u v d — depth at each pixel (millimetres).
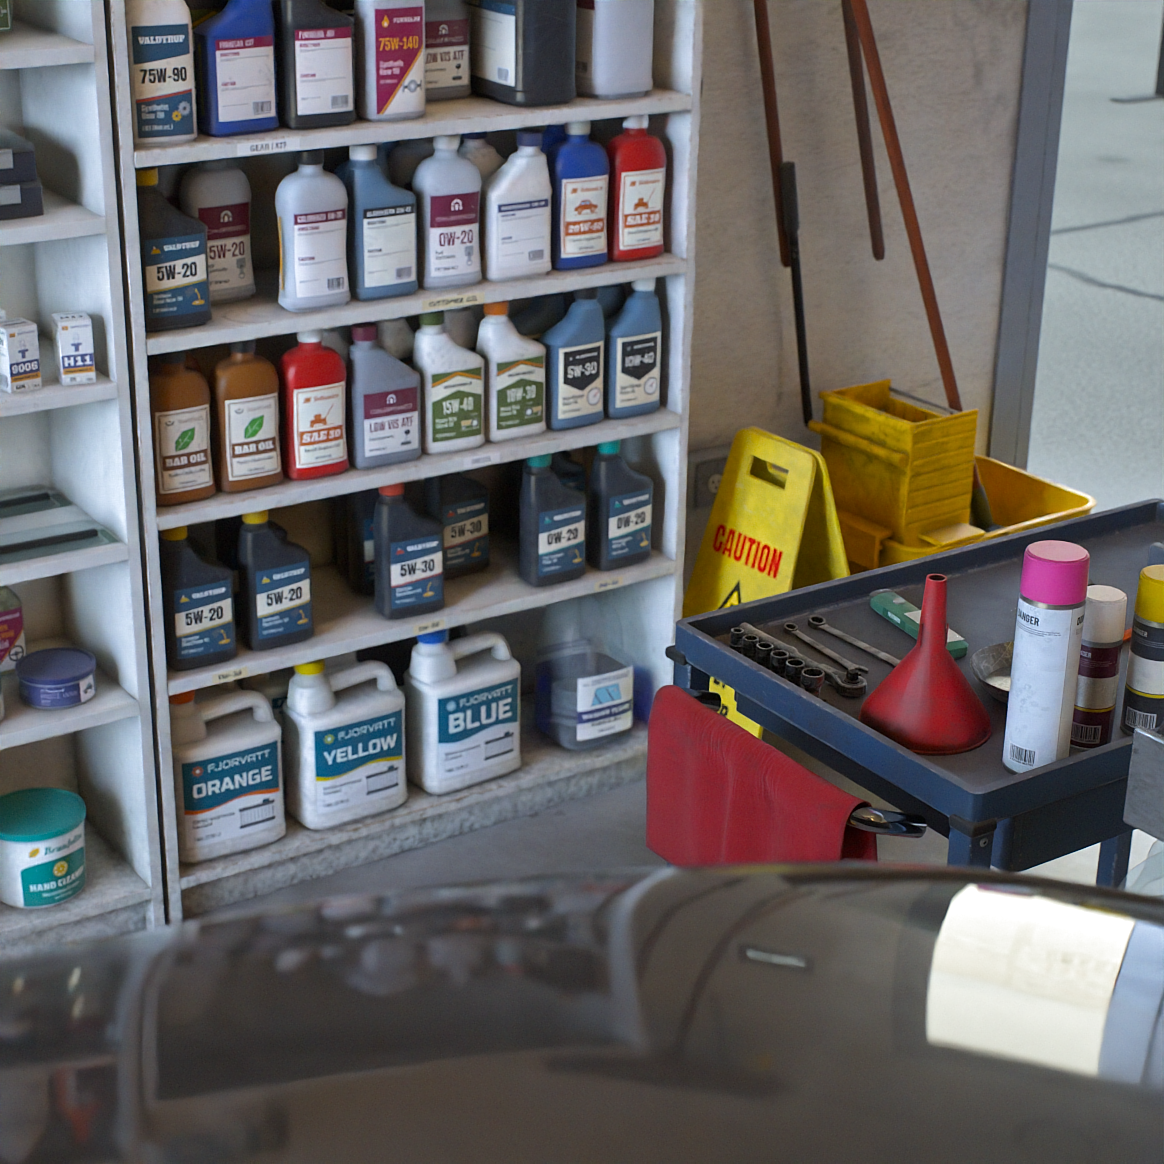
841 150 4030
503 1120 630
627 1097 646
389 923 779
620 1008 708
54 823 3259
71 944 779
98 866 3402
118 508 3128
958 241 4274
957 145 4189
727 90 3837
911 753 2163
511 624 3949
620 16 3330
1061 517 4114
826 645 2482
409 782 3682
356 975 729
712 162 3871
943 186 4204
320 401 3254
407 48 3147
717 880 864
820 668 2389
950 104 4145
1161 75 10786
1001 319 4401
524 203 3344
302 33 3046
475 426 3426
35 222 2908
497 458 3442
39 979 725
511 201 3331
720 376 4044
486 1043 679
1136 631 2239
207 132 3046
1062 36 4235
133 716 3254
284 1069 659
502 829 3720
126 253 2984
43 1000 708
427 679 3567
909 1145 625
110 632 3265
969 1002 737
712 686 3865
